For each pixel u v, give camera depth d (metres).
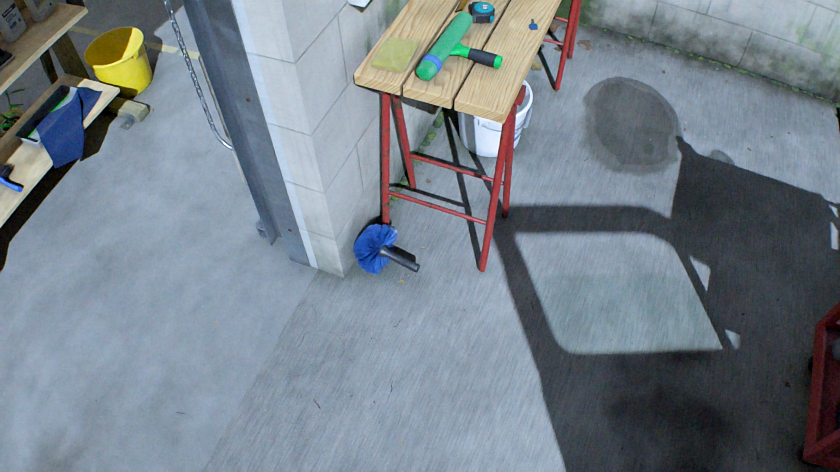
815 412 1.474
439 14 1.646
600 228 2.109
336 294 1.990
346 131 1.664
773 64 2.509
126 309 1.973
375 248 1.950
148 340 1.904
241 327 1.927
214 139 2.427
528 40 1.568
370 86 1.519
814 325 1.844
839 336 1.621
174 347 1.888
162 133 2.464
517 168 2.280
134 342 1.900
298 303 1.974
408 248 2.086
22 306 1.986
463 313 1.935
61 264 2.090
